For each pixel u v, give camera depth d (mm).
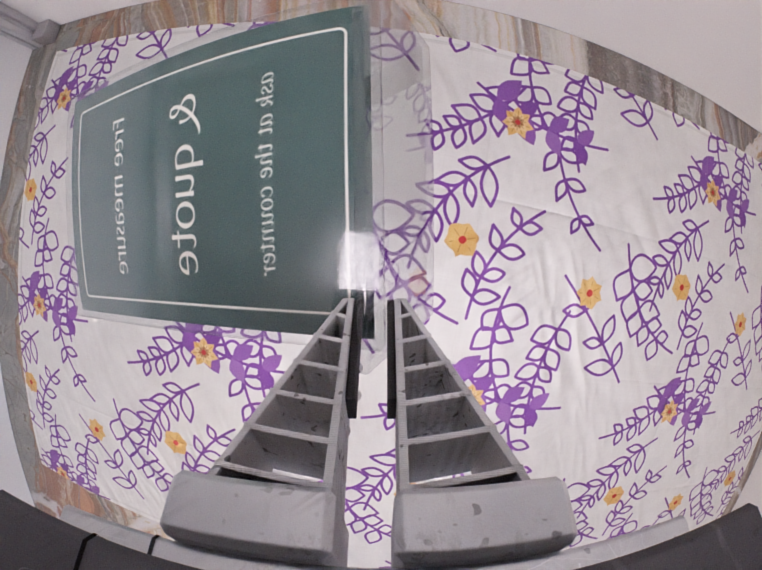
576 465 460
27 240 443
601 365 441
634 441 455
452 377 74
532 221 421
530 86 400
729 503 474
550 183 415
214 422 465
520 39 392
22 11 308
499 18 389
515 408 451
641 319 432
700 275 421
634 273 425
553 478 50
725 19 215
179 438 471
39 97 412
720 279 420
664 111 394
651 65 380
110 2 369
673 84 387
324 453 64
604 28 346
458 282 433
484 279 432
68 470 496
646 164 406
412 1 390
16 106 414
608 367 441
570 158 410
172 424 469
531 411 451
